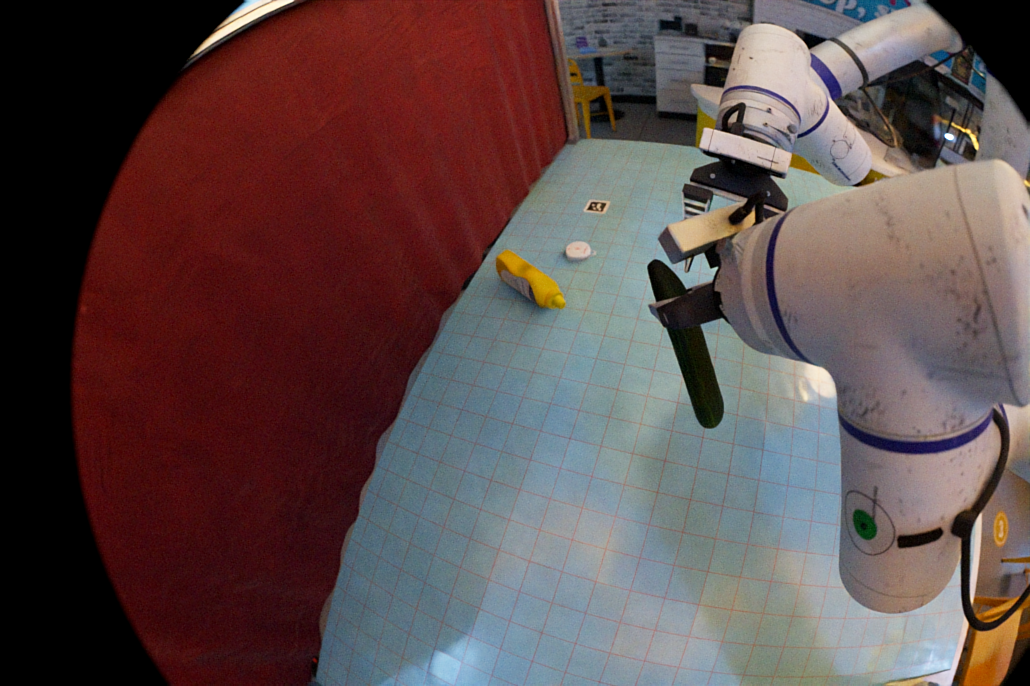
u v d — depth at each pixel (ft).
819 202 0.461
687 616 1.537
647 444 2.000
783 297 0.527
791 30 5.390
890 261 0.310
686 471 1.901
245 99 0.612
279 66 0.661
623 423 2.075
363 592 1.715
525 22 2.146
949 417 0.313
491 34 1.851
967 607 0.293
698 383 1.227
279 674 1.124
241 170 0.799
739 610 1.508
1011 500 2.850
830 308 0.435
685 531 1.751
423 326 2.387
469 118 2.121
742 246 0.627
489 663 1.500
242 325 1.071
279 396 1.340
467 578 1.742
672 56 6.879
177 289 0.688
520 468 2.016
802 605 1.451
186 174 0.535
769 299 0.563
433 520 1.915
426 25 1.271
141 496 0.539
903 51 0.674
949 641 1.001
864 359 0.406
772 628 1.425
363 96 1.227
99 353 0.332
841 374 0.479
